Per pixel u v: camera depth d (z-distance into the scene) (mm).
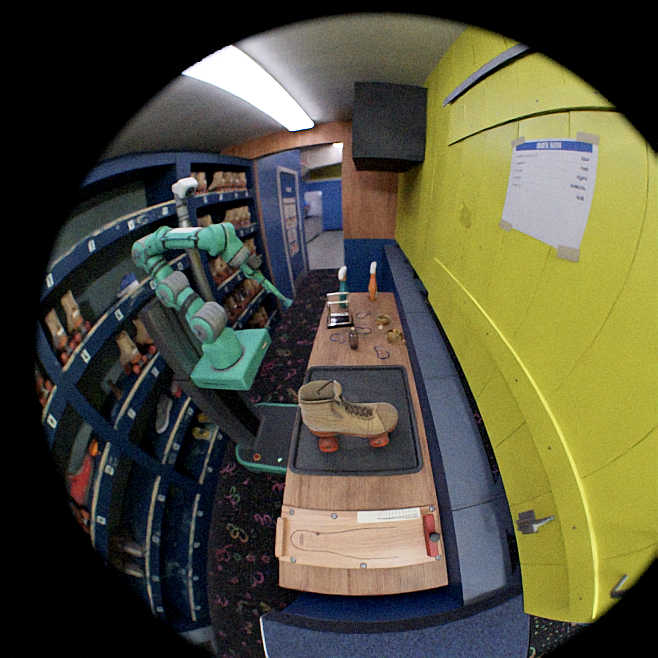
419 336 815
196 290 1051
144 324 400
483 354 460
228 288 1377
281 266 2476
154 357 660
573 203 138
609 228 98
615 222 85
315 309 2796
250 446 1055
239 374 624
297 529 363
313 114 792
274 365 1974
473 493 383
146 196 426
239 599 404
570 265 184
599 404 148
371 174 1455
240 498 1001
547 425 235
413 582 278
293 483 466
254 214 1567
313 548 331
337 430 491
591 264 146
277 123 804
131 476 434
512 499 287
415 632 111
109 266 352
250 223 1579
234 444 1303
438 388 623
